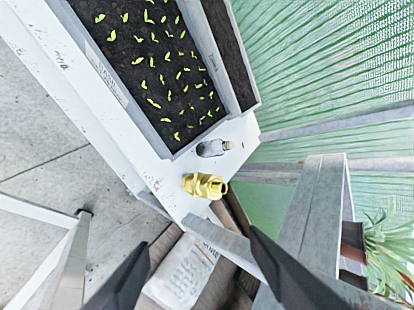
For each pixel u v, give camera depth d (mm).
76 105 498
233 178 715
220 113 327
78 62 199
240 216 1295
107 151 550
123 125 231
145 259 80
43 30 178
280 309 206
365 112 320
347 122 342
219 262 881
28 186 537
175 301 593
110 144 557
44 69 452
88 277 633
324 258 233
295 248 265
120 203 732
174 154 236
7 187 506
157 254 632
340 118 349
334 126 362
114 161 563
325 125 373
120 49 196
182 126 256
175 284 588
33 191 544
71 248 307
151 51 227
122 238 729
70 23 173
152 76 224
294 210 334
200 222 258
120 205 732
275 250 67
